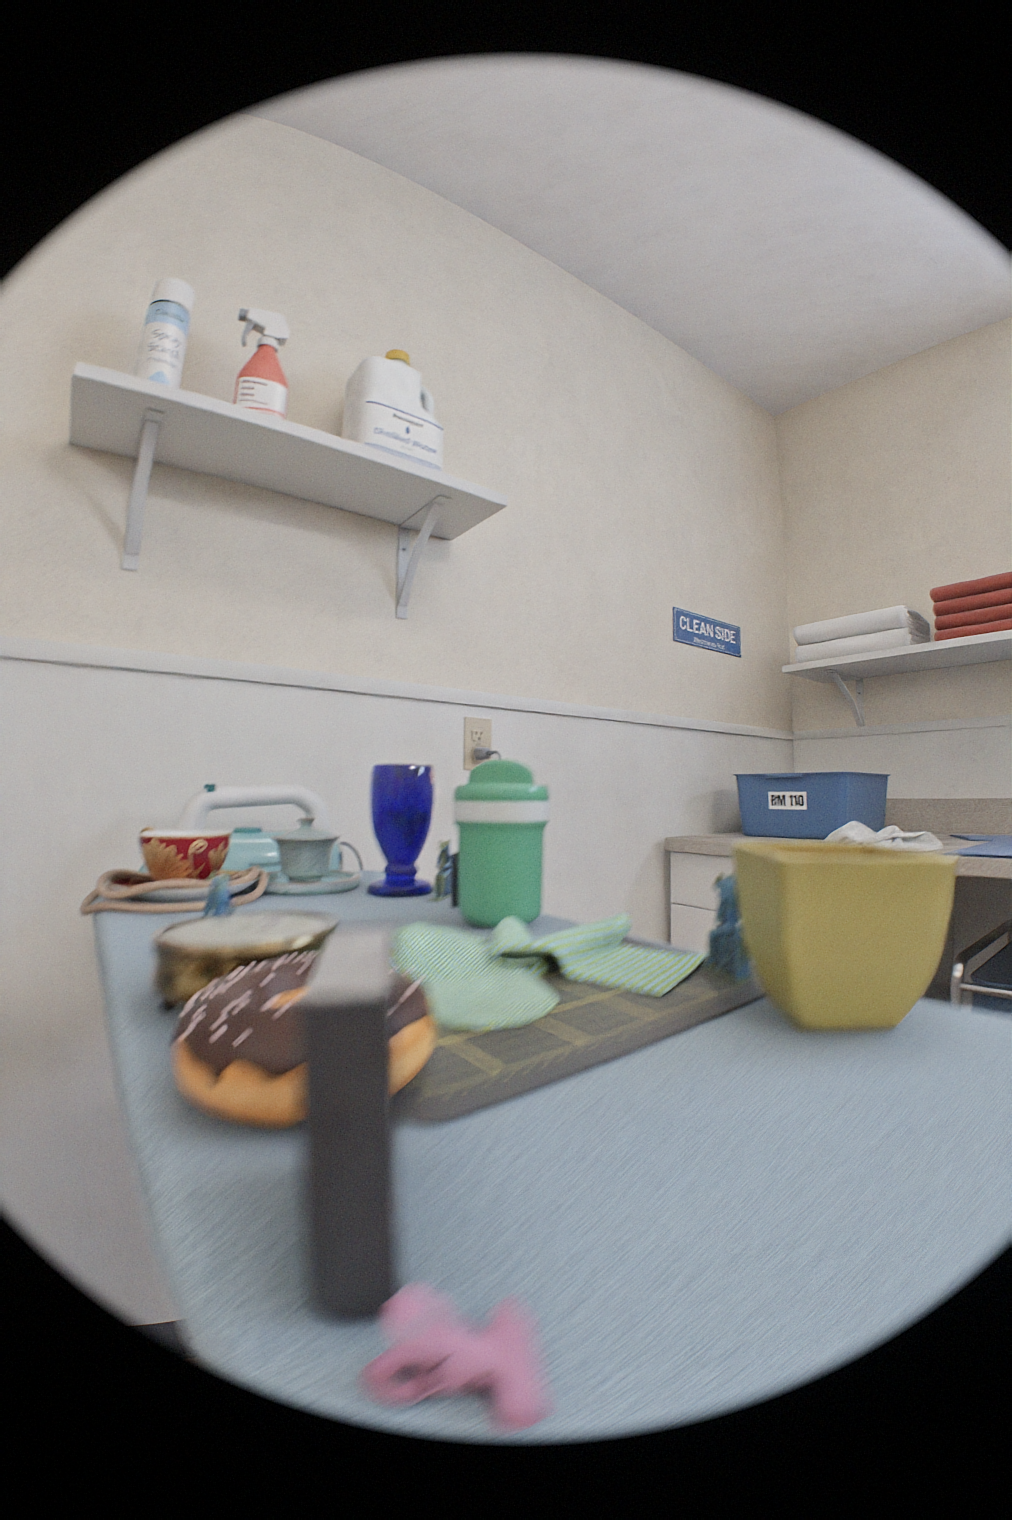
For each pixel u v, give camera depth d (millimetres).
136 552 896
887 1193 157
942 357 1682
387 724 1152
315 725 1067
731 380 1979
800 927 271
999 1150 168
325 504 1094
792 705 2091
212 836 615
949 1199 148
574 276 1552
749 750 1906
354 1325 115
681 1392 96
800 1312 115
